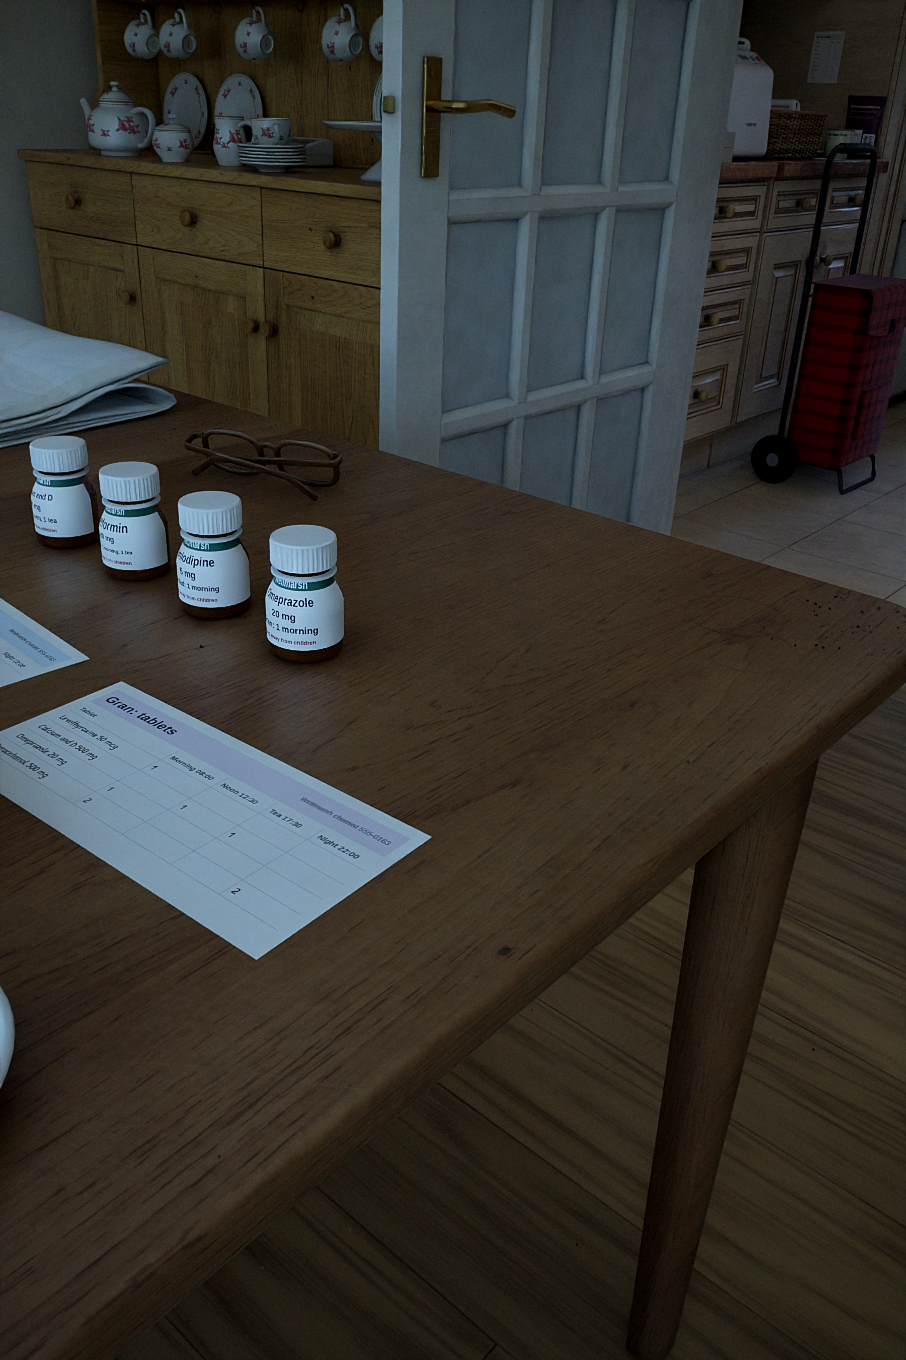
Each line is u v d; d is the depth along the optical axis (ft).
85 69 9.784
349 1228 3.728
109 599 2.223
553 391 6.499
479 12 5.153
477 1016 1.267
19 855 1.475
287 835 1.535
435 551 2.525
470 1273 3.607
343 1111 1.126
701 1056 2.762
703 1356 3.395
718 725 1.856
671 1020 4.642
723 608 2.295
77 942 1.329
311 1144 1.094
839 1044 4.556
